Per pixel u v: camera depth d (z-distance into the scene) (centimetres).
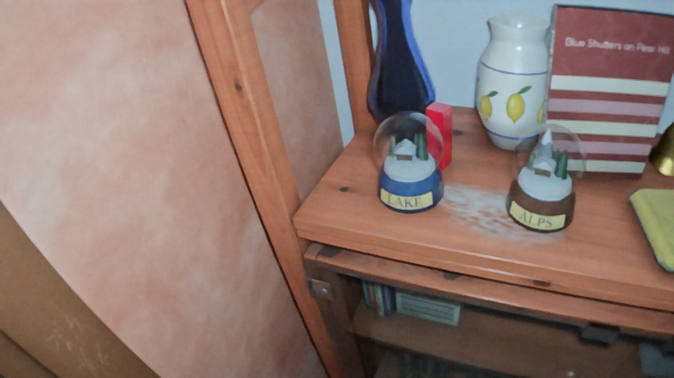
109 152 28.8
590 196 35.5
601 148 35.0
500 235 33.8
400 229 36.6
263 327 55.6
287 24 49.1
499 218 35.5
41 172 23.3
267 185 38.3
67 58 23.4
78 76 24.7
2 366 20.7
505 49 36.6
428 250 34.8
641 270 27.3
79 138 25.9
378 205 39.9
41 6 20.3
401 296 54.4
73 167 25.8
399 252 36.8
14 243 20.8
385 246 37.0
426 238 35.1
